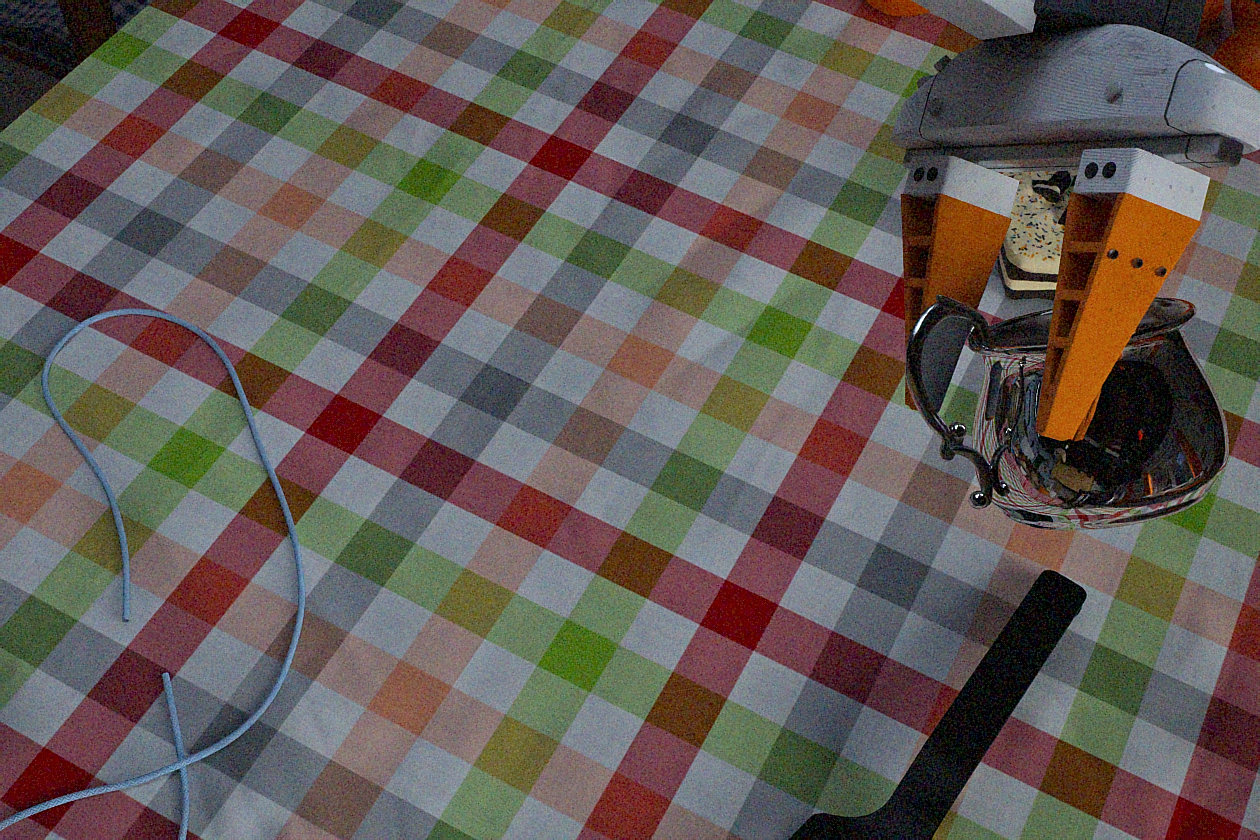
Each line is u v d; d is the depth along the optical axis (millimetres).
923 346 442
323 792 700
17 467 798
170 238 897
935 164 468
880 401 847
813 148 965
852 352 867
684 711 731
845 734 728
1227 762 727
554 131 964
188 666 734
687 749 720
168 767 697
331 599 759
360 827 691
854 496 809
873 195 943
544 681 737
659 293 888
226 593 759
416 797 700
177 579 762
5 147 936
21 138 941
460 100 978
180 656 737
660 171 947
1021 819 706
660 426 831
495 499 798
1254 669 758
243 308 868
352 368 846
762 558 784
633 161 951
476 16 1027
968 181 466
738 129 972
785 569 781
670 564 779
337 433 819
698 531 792
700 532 792
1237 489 822
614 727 725
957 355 472
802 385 852
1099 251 401
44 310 861
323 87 979
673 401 841
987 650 758
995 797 712
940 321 443
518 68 998
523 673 740
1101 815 709
